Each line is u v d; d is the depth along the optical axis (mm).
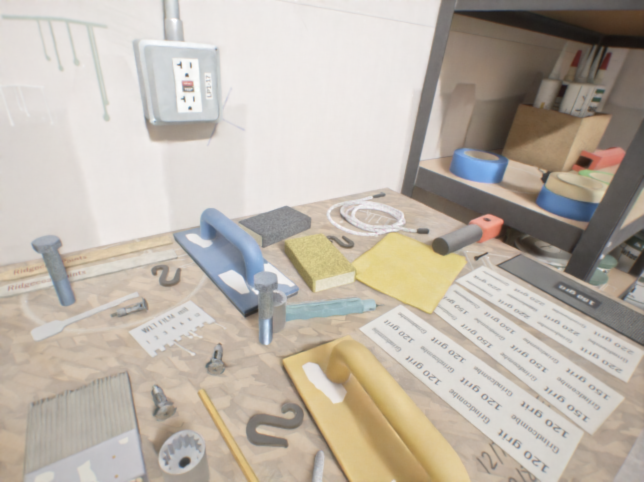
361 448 287
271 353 385
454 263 575
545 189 678
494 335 439
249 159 629
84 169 485
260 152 635
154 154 531
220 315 430
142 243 550
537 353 417
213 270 488
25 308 410
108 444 270
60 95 434
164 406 301
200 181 594
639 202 772
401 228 658
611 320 485
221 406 324
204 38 498
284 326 419
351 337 397
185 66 452
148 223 573
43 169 458
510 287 536
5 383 324
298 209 723
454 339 428
